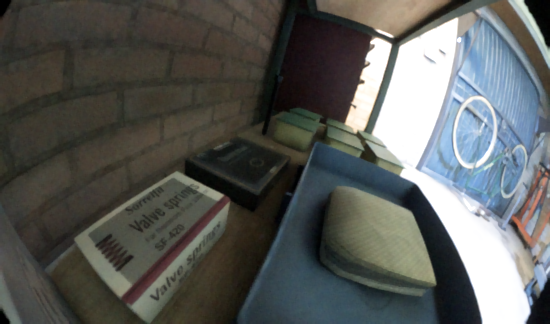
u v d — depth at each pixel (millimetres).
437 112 1251
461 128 1175
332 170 389
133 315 86
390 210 247
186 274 131
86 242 81
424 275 135
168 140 427
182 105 428
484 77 843
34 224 111
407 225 219
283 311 125
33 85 81
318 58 850
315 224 237
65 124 157
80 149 198
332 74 861
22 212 88
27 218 97
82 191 216
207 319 108
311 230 225
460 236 591
